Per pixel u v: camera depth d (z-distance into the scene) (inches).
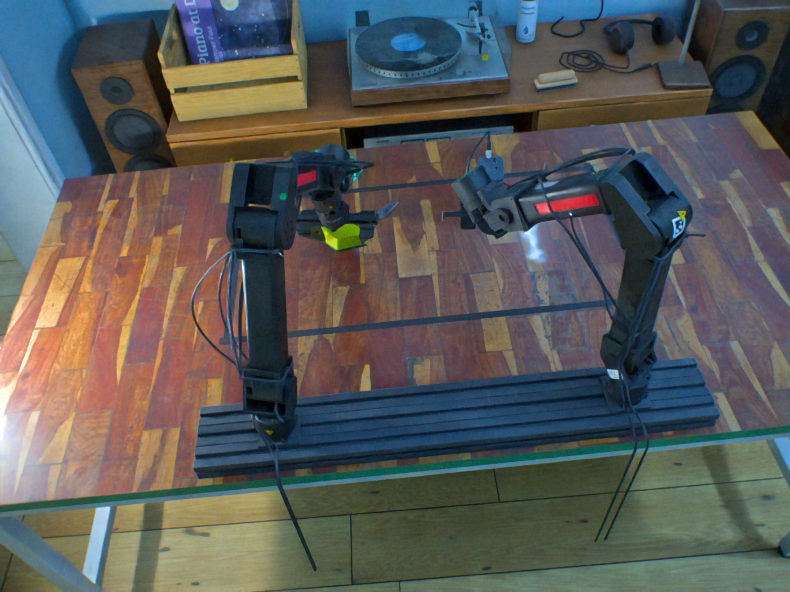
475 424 44.80
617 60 76.48
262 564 70.56
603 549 69.32
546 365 49.42
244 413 46.83
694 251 55.92
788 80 84.18
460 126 76.38
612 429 44.41
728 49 75.10
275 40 77.12
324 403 46.85
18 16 68.66
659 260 34.55
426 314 53.32
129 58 72.85
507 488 74.38
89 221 63.36
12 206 73.55
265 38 76.90
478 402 45.90
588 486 73.91
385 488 75.31
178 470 45.71
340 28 83.71
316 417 45.93
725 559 67.83
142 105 76.32
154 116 77.55
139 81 74.11
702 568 67.41
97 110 76.05
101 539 64.47
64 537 73.82
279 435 43.97
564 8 83.35
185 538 72.93
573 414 44.81
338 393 47.14
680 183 61.57
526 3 76.68
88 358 52.57
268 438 43.63
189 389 50.04
